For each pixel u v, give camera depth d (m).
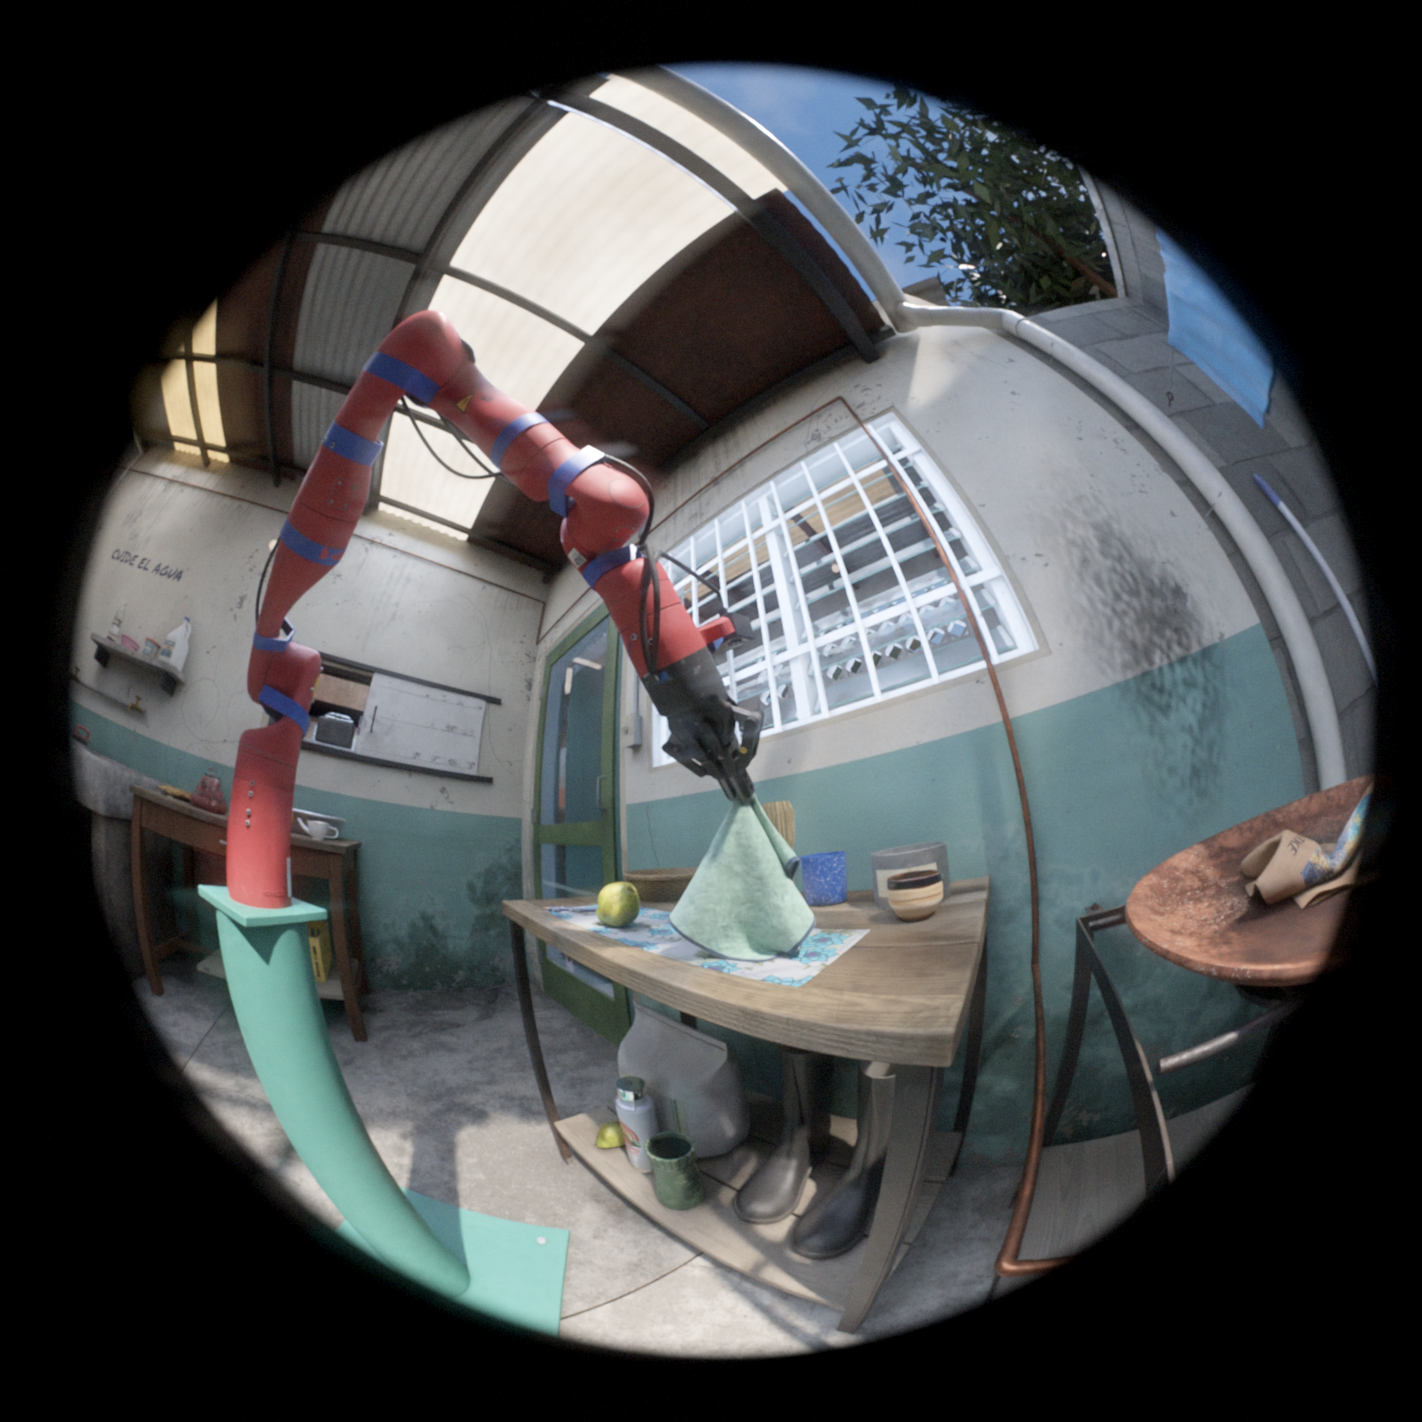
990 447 0.588
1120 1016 0.097
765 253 0.566
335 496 0.183
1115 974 0.258
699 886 0.354
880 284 0.588
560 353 0.934
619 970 0.325
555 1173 0.306
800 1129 0.343
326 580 1.221
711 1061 0.481
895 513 2.448
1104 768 0.387
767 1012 0.208
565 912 0.571
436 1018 0.903
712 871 0.358
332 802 1.109
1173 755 0.290
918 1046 0.136
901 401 0.778
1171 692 0.304
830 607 3.461
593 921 0.516
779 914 0.327
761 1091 0.614
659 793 1.119
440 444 1.235
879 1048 0.150
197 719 0.479
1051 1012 0.314
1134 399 0.241
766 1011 0.209
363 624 1.416
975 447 0.616
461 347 0.188
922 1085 0.128
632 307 0.782
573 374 1.056
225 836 0.384
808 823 0.764
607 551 0.337
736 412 1.243
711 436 1.377
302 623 1.092
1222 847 0.135
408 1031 0.717
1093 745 0.409
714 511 1.264
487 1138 0.354
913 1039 0.140
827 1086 0.403
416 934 1.233
